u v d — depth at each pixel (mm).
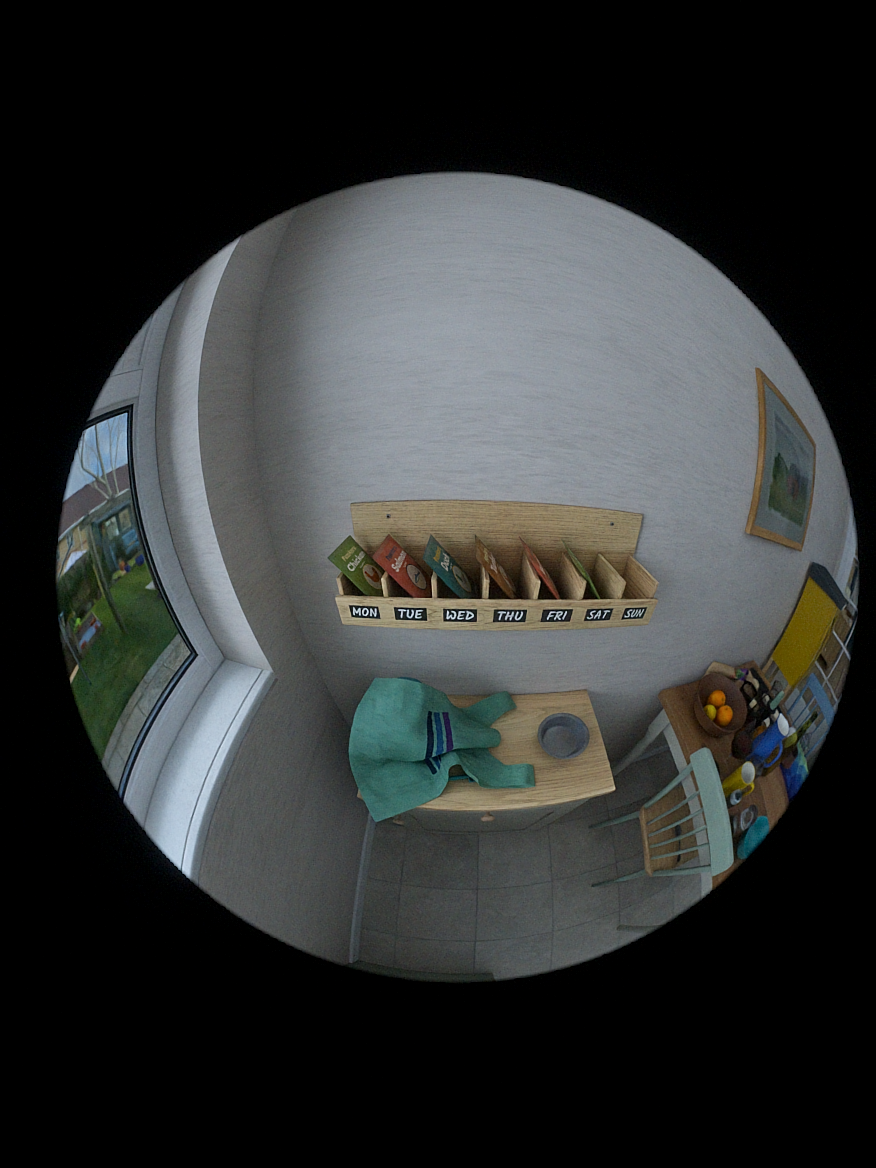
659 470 384
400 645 609
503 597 478
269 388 328
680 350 246
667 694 670
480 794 445
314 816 476
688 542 449
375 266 214
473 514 443
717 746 429
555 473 410
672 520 430
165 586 311
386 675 668
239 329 207
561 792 429
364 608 403
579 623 405
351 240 160
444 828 731
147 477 219
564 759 502
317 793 534
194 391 191
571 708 629
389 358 322
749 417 264
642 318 232
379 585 448
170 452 235
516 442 390
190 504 288
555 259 193
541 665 630
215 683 408
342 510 454
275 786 375
